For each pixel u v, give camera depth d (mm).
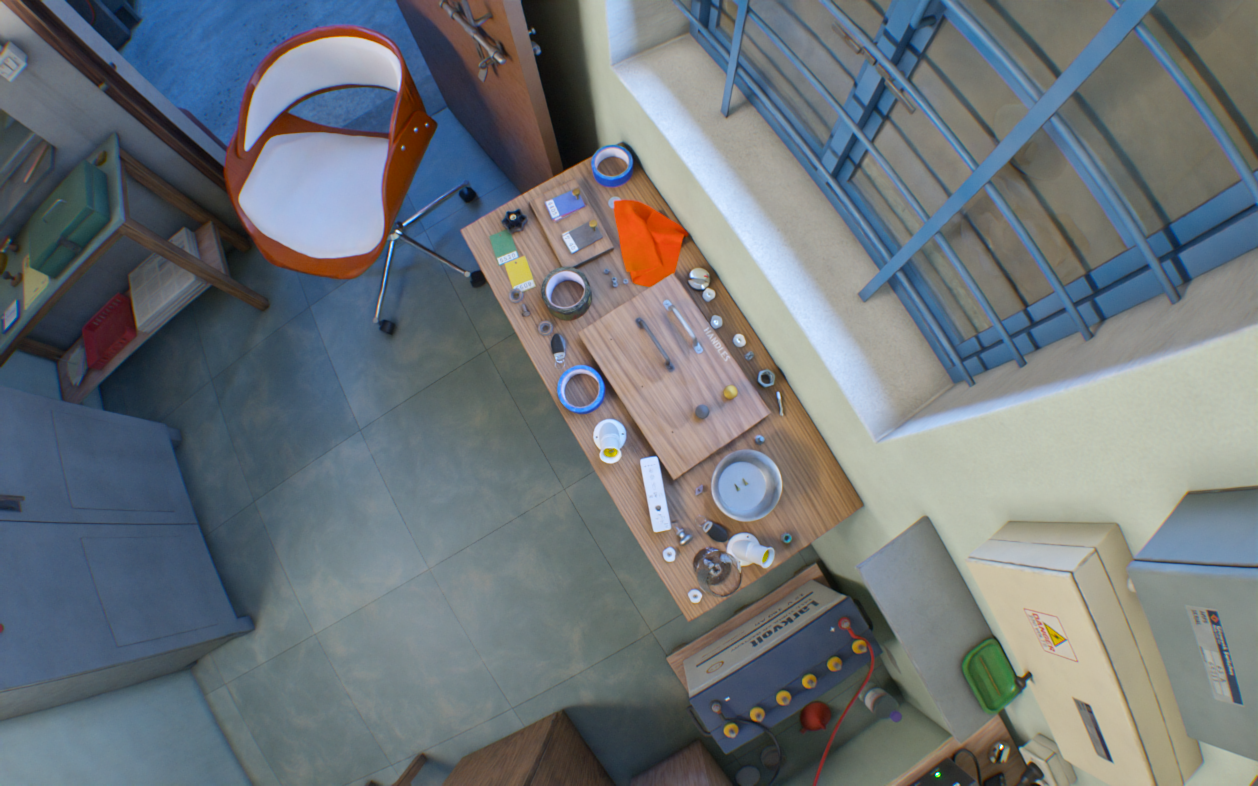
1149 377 352
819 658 1394
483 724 1760
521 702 1779
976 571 626
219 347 2025
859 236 1018
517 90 1199
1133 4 293
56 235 1074
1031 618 539
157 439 1764
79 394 1680
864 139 752
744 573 1146
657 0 986
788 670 1389
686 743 1752
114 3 2226
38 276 1165
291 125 1538
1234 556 244
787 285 1013
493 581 1863
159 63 2378
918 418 895
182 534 1663
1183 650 292
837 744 1743
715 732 1356
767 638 1510
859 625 1410
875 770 1483
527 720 1766
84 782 966
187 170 1617
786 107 1028
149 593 1353
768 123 1077
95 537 1235
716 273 1271
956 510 788
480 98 1569
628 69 1108
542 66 1629
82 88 1057
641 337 1211
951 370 963
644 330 1214
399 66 1302
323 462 1938
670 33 1100
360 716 1752
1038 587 500
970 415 649
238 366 2009
